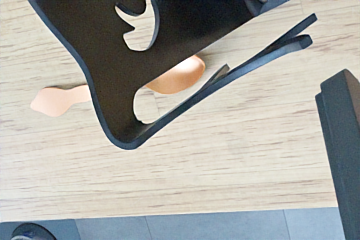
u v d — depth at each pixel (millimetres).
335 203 351
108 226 1638
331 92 120
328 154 113
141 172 390
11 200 437
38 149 412
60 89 386
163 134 374
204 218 1522
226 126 357
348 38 315
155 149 380
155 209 396
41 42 381
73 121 394
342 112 115
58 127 400
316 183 350
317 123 337
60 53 379
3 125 415
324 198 352
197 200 382
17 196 434
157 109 369
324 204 353
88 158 400
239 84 345
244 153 359
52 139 405
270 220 1459
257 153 356
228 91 349
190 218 1537
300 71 330
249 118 350
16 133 414
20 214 439
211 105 356
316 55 324
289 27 324
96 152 396
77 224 1673
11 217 443
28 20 378
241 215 1482
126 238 1631
